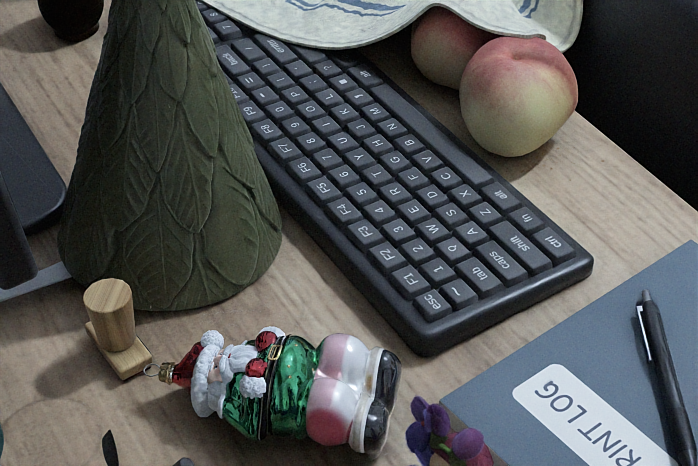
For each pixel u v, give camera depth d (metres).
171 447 0.670
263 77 0.891
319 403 0.635
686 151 0.859
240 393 0.649
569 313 0.736
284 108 0.857
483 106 0.809
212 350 0.670
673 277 0.737
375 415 0.643
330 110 0.857
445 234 0.759
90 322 0.725
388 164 0.811
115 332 0.693
